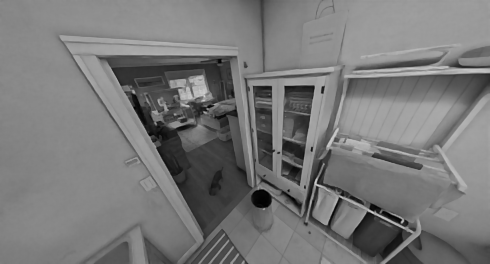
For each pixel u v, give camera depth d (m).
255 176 2.040
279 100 1.094
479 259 0.895
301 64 0.938
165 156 2.083
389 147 0.887
